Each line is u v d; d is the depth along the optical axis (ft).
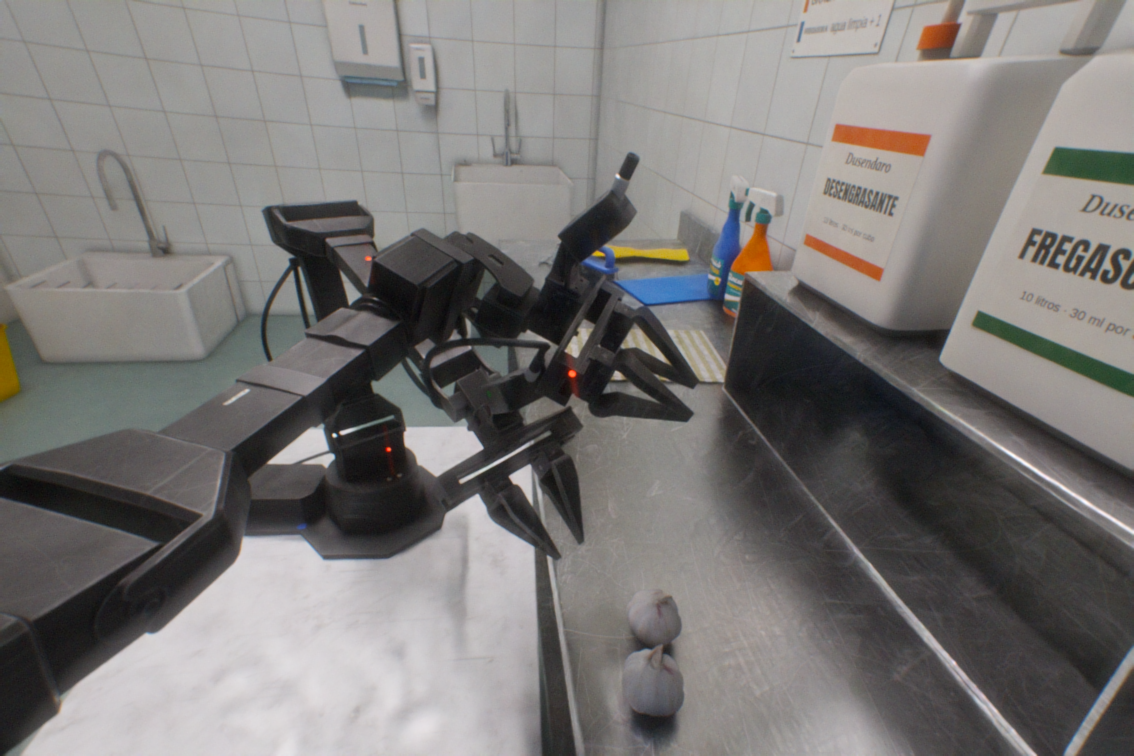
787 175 4.265
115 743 2.017
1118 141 1.497
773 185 4.457
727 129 5.232
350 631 2.346
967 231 2.064
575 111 10.333
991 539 2.311
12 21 8.993
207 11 9.120
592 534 2.232
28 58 9.179
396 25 9.202
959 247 2.088
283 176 10.186
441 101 9.977
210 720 2.064
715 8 5.483
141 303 8.953
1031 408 1.690
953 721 1.697
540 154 10.568
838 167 2.464
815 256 2.625
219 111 9.670
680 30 6.359
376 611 2.427
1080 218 1.565
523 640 2.324
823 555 2.201
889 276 2.185
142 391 8.580
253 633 2.341
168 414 8.072
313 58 9.499
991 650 1.880
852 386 3.375
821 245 2.579
